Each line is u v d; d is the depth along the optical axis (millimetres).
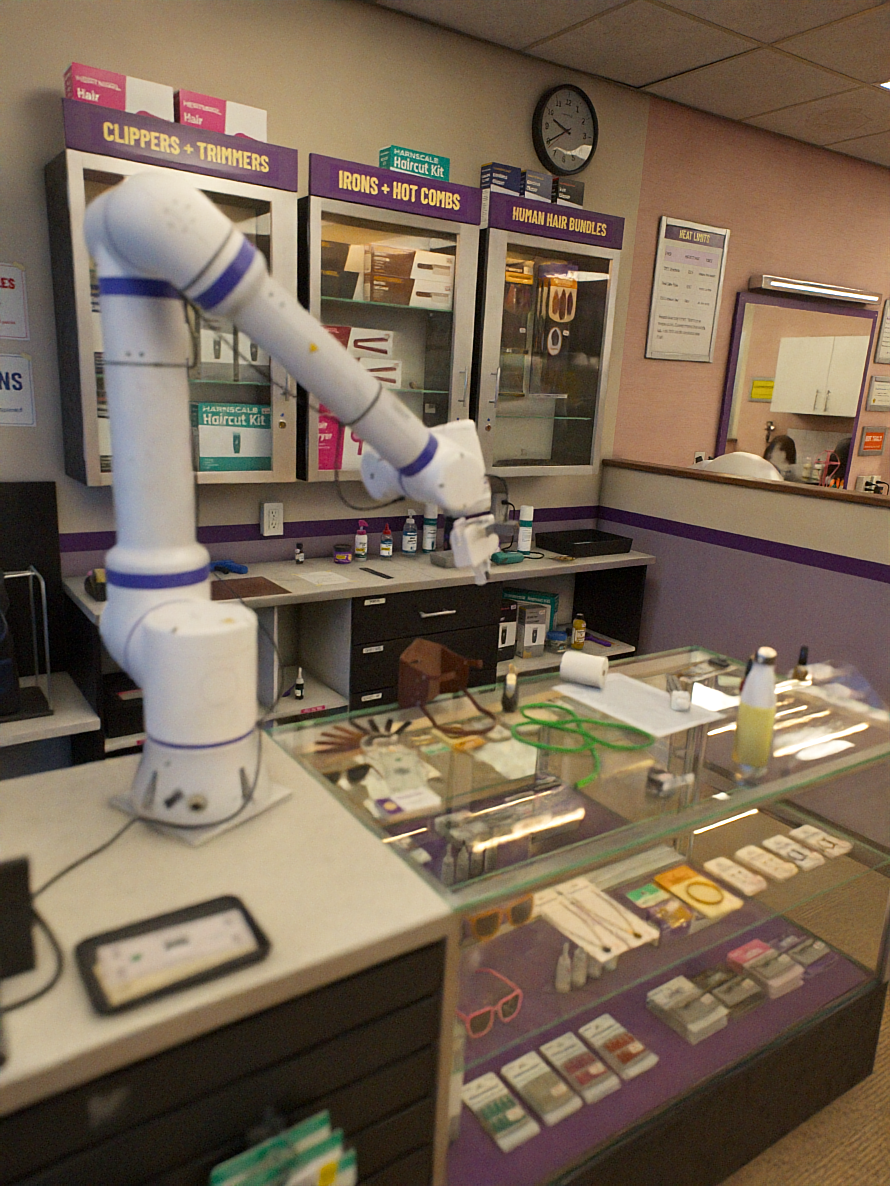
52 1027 851
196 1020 892
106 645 1400
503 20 2854
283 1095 999
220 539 2897
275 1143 982
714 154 3755
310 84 2724
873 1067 2087
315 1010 997
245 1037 949
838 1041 1803
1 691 2304
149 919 997
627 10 2733
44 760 2731
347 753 1469
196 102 2394
